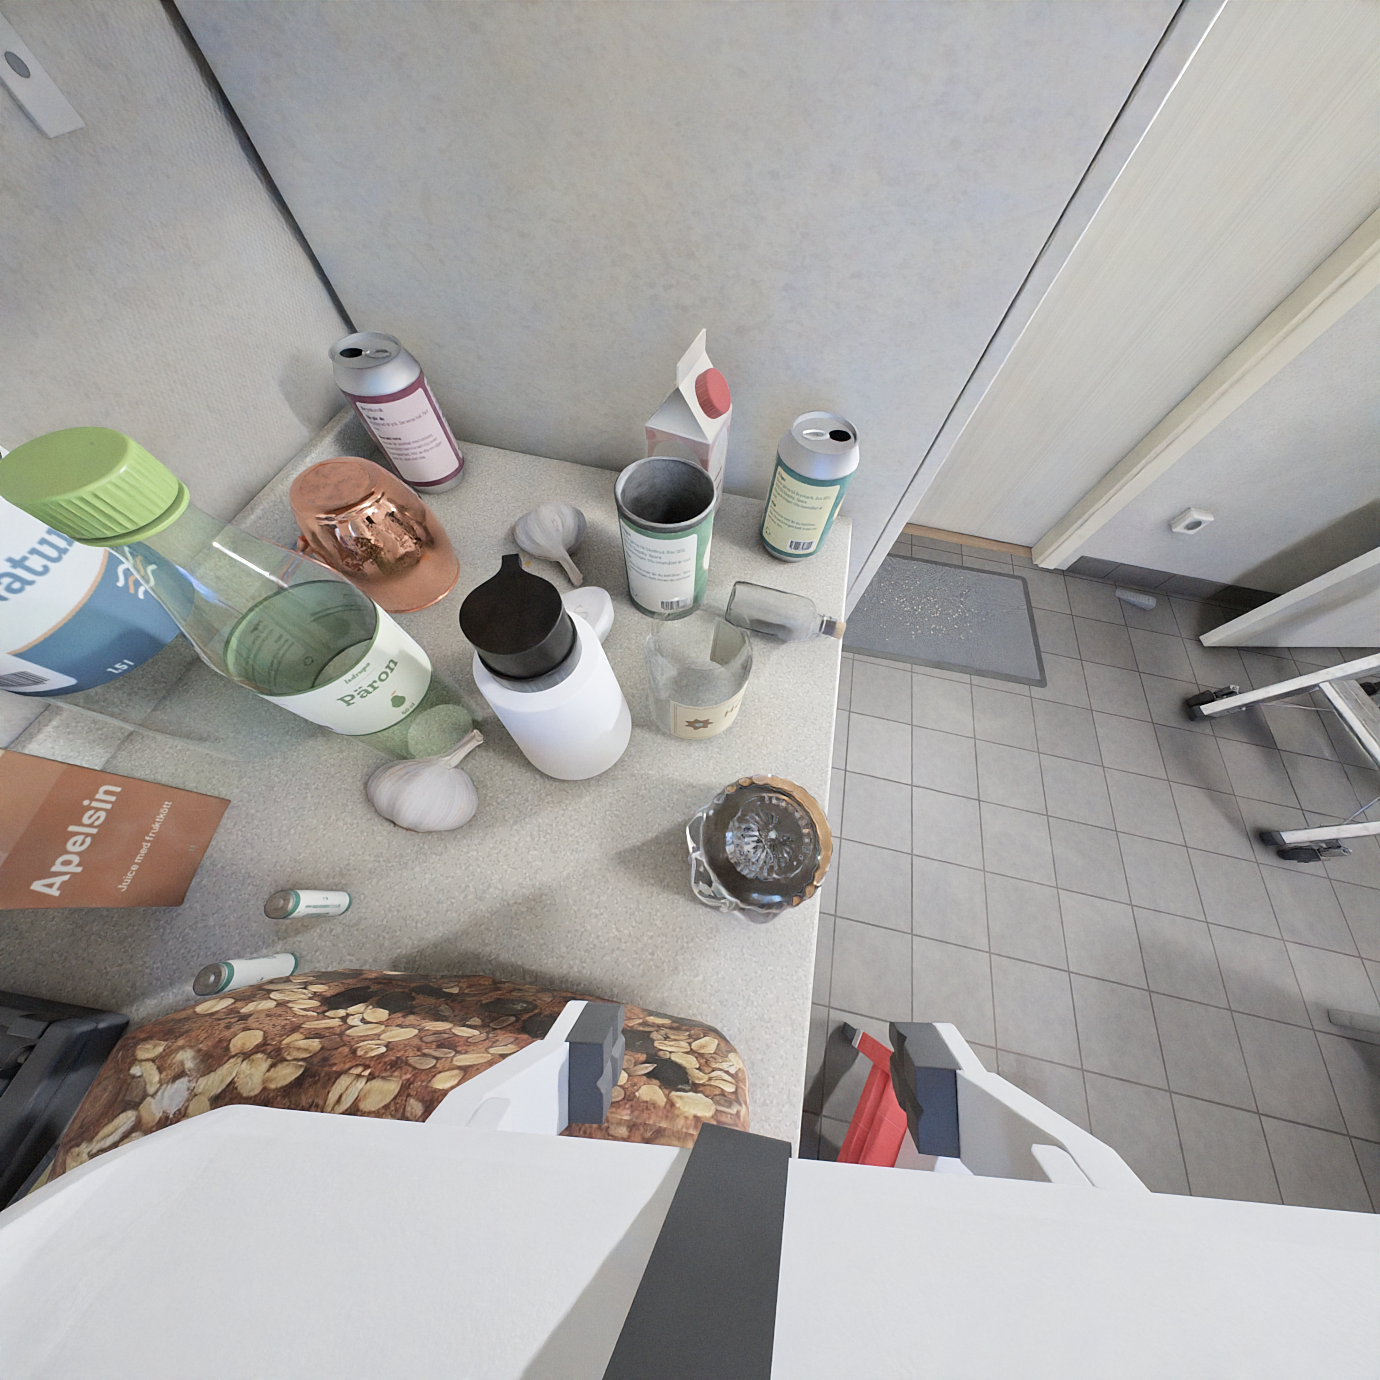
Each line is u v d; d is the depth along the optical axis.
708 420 0.335
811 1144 0.912
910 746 1.321
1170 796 1.298
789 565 0.421
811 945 0.280
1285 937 1.144
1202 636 1.539
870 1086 0.804
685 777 0.324
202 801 0.279
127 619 0.207
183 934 0.264
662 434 0.343
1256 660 1.543
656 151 0.273
